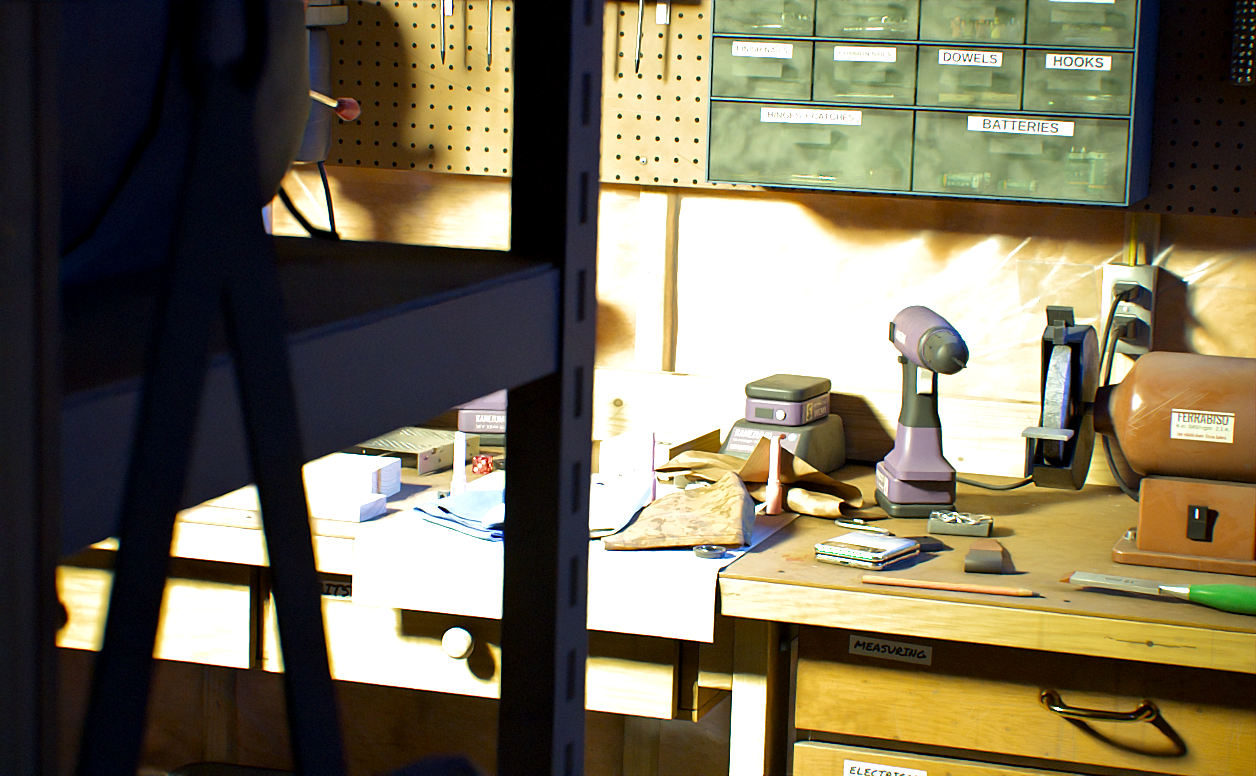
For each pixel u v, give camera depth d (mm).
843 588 2722
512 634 1120
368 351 888
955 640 2693
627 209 3533
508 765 1129
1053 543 2951
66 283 935
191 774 3627
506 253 1078
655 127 3429
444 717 3698
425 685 2926
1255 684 2665
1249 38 3165
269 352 597
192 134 545
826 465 3285
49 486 643
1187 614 2647
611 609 2796
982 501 3168
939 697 2768
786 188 3386
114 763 528
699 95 3405
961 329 3385
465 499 2990
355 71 3548
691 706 2854
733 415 3429
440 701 3696
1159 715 2699
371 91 3545
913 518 3059
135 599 531
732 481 2973
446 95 3512
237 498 2999
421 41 3513
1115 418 2881
